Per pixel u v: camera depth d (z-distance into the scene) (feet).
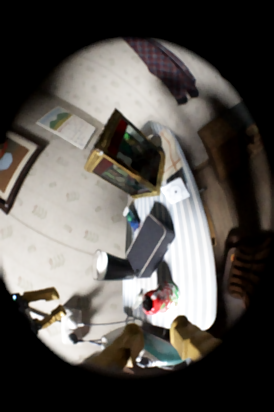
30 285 0.641
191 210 0.888
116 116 0.900
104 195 1.939
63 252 1.139
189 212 0.900
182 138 2.958
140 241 1.031
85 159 1.881
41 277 0.801
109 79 1.694
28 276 0.667
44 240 0.997
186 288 0.675
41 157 1.210
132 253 1.070
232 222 2.219
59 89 1.532
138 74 1.607
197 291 0.592
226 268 1.617
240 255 1.306
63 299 0.889
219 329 0.842
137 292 1.055
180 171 1.129
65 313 0.493
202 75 1.173
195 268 0.685
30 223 0.903
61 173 1.443
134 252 1.051
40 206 1.071
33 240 0.879
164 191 1.021
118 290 1.466
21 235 0.758
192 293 0.616
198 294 0.574
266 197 1.161
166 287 0.746
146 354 0.445
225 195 2.619
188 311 0.567
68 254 1.179
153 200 1.363
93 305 1.119
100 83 1.753
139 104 2.295
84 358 0.566
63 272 1.041
